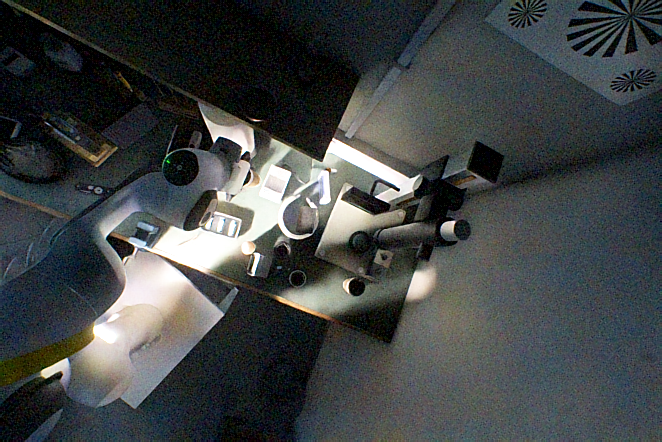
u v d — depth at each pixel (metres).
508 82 0.550
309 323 1.882
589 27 0.422
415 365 0.913
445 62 0.561
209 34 0.608
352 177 1.127
